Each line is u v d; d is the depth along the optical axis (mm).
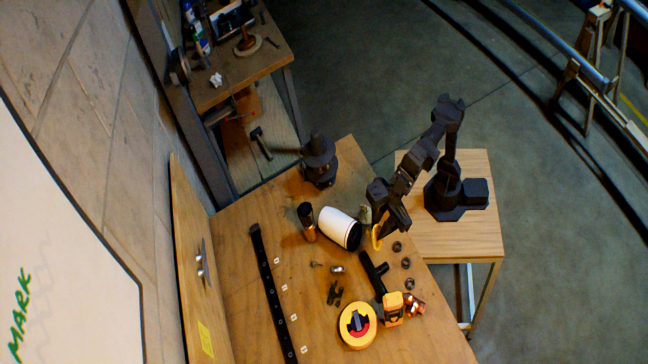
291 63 3569
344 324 1035
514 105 2630
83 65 664
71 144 541
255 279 1217
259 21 2281
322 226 1202
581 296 1705
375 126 2812
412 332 1004
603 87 1843
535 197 2143
